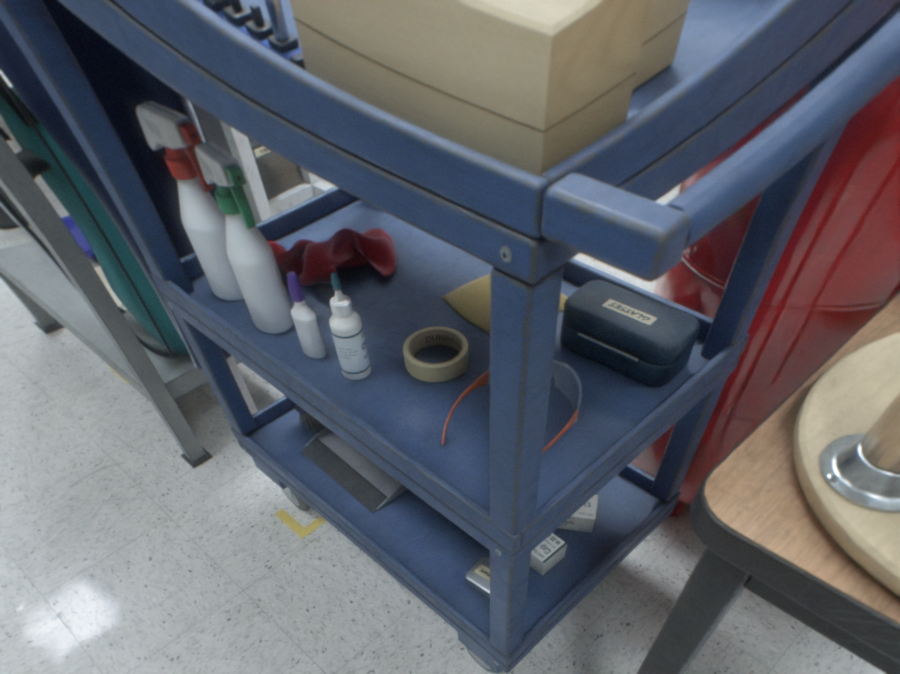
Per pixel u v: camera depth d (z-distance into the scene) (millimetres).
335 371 843
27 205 1002
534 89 349
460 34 365
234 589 1267
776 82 469
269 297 847
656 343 749
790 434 433
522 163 381
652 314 780
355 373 818
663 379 783
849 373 433
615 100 390
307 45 459
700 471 1140
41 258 1630
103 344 1430
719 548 405
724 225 835
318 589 1259
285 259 947
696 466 1136
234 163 713
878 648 365
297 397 826
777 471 414
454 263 985
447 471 728
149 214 866
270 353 871
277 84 453
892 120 690
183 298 907
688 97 397
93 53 854
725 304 758
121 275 1241
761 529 387
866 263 786
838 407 415
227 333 865
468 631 945
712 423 1047
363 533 1047
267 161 2380
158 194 947
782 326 872
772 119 738
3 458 1511
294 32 553
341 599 1242
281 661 1167
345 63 441
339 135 435
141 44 560
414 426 775
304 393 798
